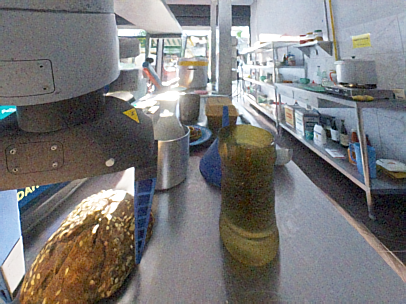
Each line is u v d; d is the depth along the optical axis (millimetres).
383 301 141
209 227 207
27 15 80
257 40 5160
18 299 141
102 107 131
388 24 1472
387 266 167
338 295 145
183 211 230
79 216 180
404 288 150
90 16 99
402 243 941
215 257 174
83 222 171
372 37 1613
